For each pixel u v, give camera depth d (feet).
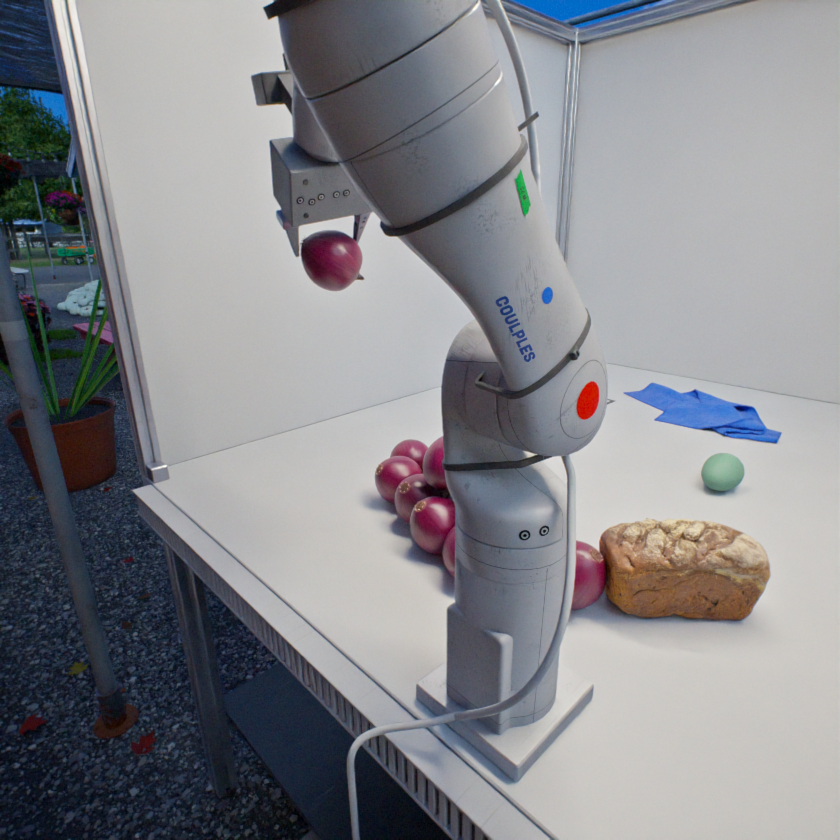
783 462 3.235
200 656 3.548
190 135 2.969
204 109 2.988
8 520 7.855
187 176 3.005
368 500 2.853
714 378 4.848
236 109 3.105
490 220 0.894
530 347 1.041
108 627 5.720
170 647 5.419
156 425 3.194
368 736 1.523
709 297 4.718
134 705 4.772
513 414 1.154
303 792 3.247
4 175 15.174
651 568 1.840
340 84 0.762
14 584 6.437
